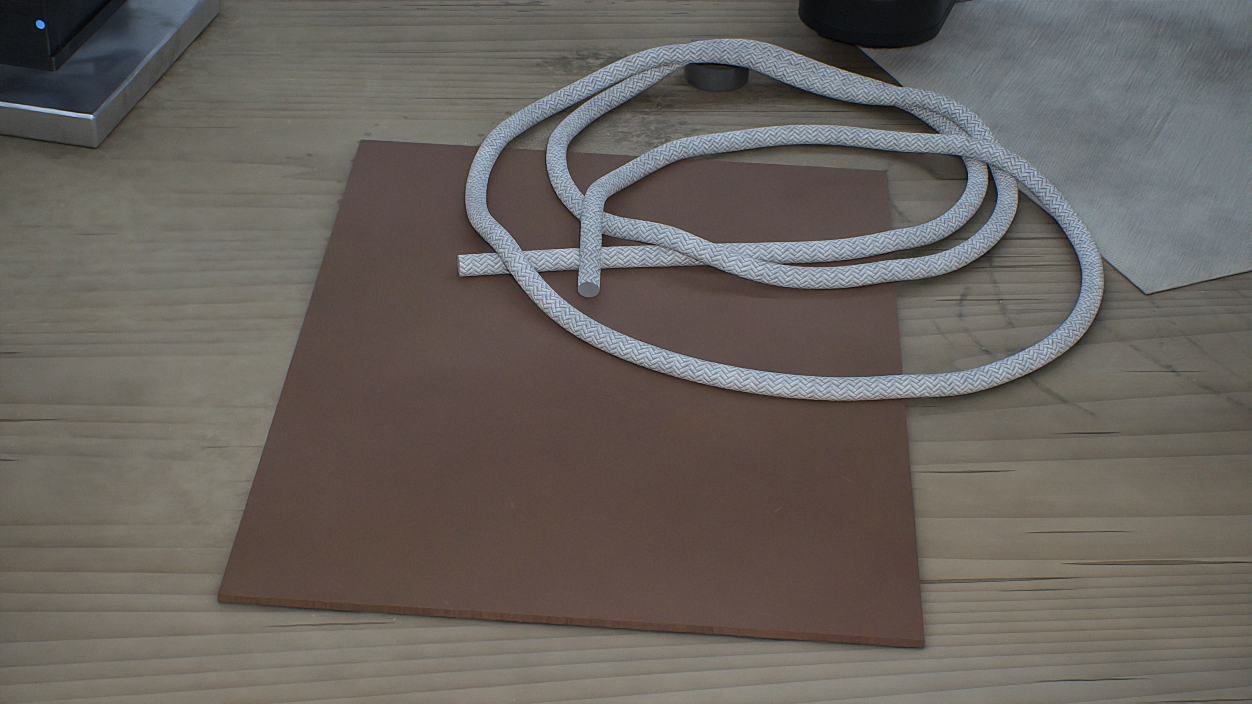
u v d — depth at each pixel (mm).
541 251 1045
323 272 1041
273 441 932
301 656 831
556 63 1236
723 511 905
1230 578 890
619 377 980
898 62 1249
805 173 1136
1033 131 1189
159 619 845
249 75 1210
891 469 933
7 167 1119
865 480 926
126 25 1210
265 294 1033
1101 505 926
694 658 839
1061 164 1160
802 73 1209
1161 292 1064
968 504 923
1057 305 1051
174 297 1028
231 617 848
